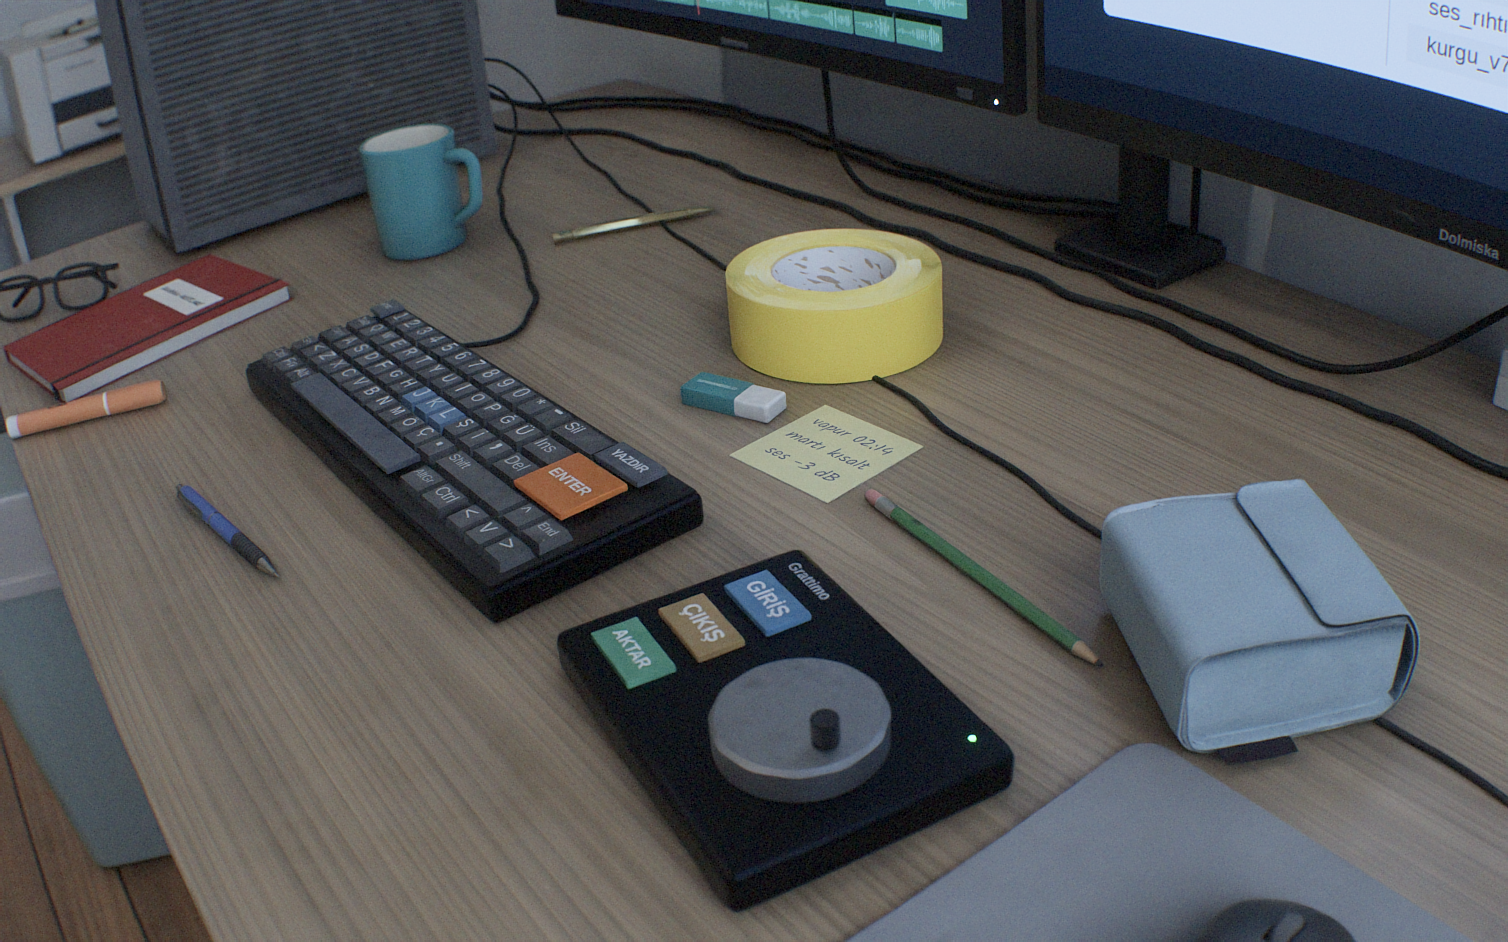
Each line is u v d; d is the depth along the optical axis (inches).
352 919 18.02
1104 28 28.71
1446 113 22.26
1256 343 31.39
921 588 24.12
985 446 28.35
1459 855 16.83
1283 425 28.06
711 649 21.50
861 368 31.19
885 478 27.55
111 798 54.24
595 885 18.44
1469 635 21.09
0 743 64.46
